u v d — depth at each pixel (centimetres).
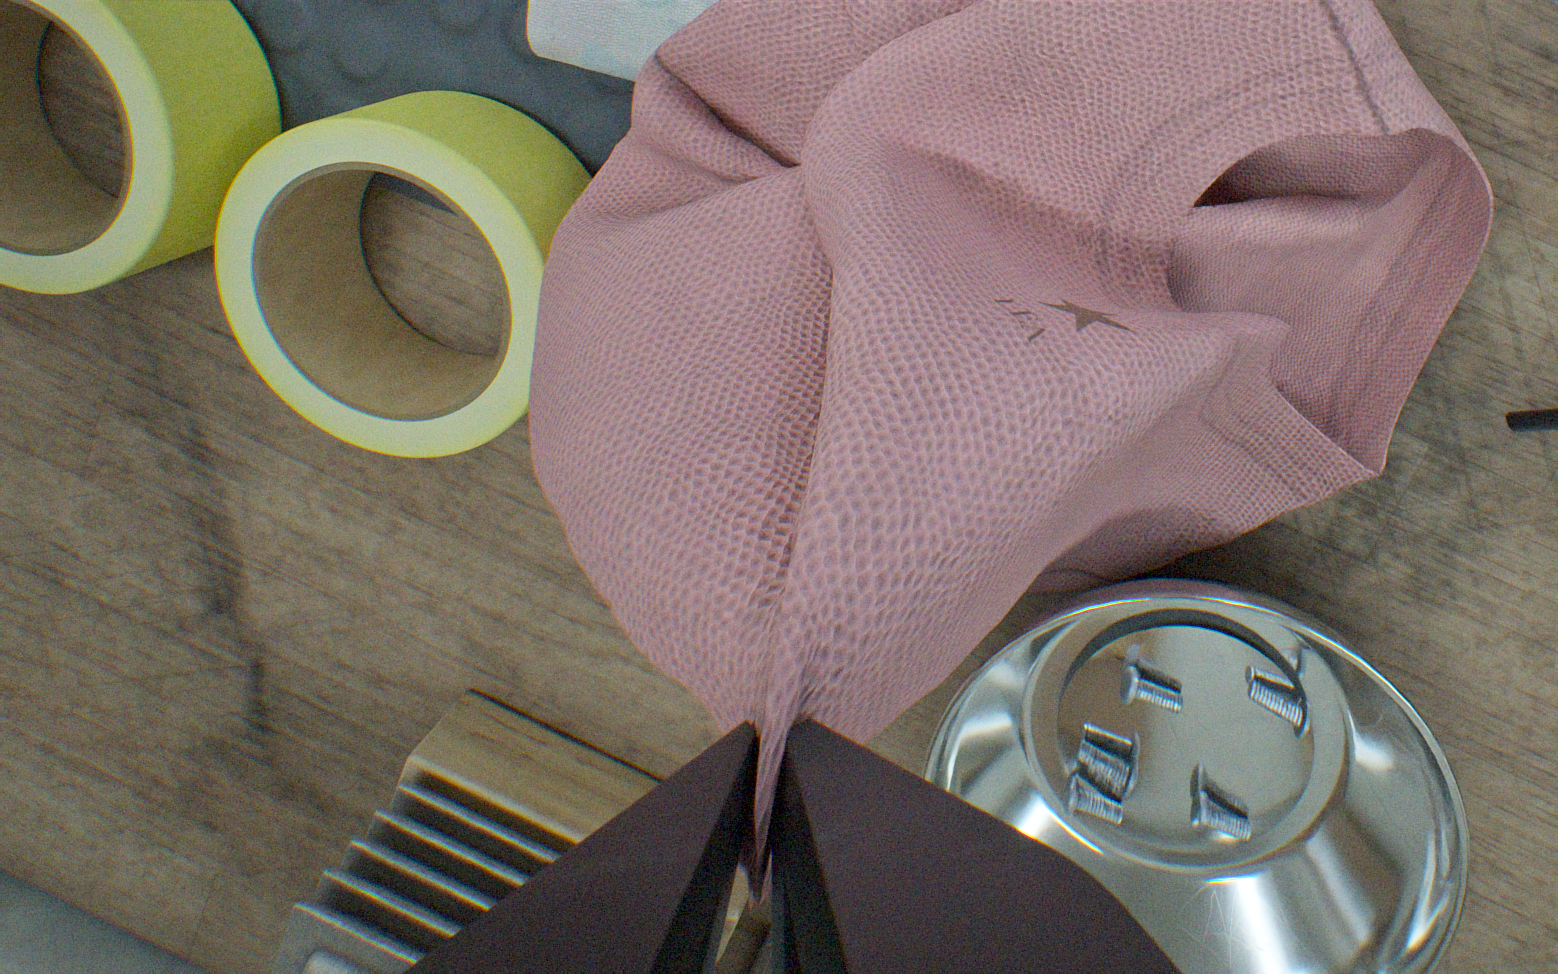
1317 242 21.1
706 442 13.9
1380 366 23.3
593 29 22.5
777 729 9.4
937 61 19.3
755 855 8.7
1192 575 25.0
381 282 26.4
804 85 21.2
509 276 22.3
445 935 22.7
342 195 24.9
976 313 14.3
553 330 18.3
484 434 23.3
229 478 27.8
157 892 30.3
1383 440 22.4
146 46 22.6
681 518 12.5
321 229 24.7
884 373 12.5
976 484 12.1
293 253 24.0
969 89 19.7
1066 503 13.9
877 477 11.4
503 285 22.4
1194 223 20.5
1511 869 25.8
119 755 29.6
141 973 30.3
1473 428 24.1
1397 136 22.9
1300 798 24.3
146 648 28.9
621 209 22.3
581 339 17.0
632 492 13.2
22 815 30.3
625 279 17.8
